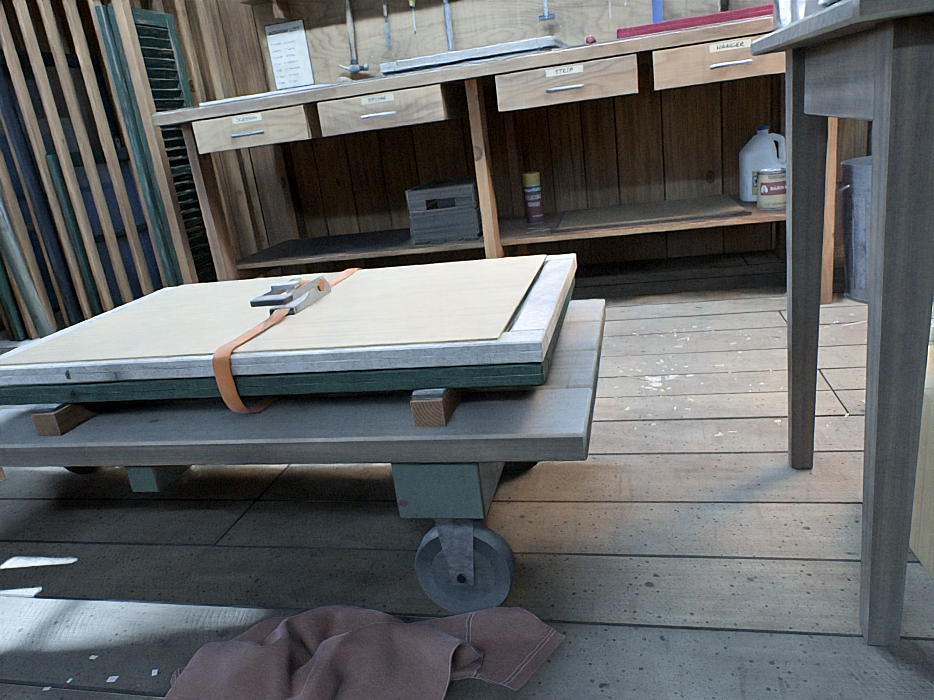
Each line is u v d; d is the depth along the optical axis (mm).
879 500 838
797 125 1141
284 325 1083
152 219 2727
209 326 1143
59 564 1358
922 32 674
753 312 2266
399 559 1225
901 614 882
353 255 2652
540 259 1302
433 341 905
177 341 1077
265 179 3456
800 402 1292
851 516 1172
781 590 1025
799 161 1158
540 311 983
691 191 3032
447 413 919
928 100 691
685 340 2097
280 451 950
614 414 1668
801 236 1196
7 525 1539
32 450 1051
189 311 1274
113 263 2844
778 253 2852
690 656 928
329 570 1221
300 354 945
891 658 882
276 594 1176
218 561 1294
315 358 941
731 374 1806
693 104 2920
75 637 1137
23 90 2705
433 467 923
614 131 3023
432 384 918
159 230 2739
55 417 1057
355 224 3427
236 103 2384
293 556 1277
